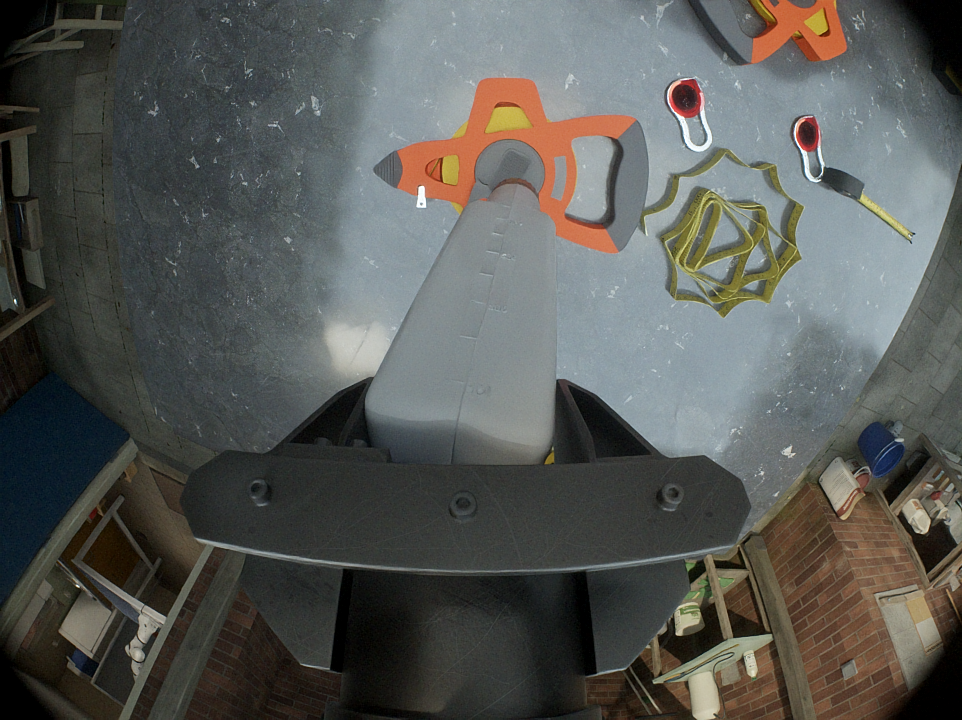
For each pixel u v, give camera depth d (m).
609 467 0.072
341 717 0.053
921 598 0.967
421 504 0.067
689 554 0.058
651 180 0.420
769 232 0.425
